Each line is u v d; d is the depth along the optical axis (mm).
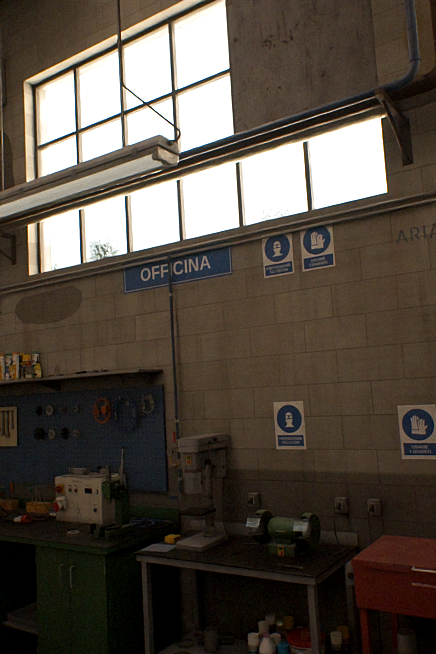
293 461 3714
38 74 5286
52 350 4982
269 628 3555
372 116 3390
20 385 5182
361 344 3513
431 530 3241
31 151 5368
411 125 3421
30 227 5266
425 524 3260
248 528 3830
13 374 4899
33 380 4689
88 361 4744
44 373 5021
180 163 3948
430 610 2672
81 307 4821
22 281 5244
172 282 4316
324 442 3608
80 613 3661
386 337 3434
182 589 4124
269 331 3857
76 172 2512
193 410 4155
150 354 4396
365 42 3701
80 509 4288
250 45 4169
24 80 5378
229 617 3906
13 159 5405
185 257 4263
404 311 3385
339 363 3582
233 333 4008
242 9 4222
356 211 3576
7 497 5147
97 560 3608
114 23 4788
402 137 3440
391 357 3412
